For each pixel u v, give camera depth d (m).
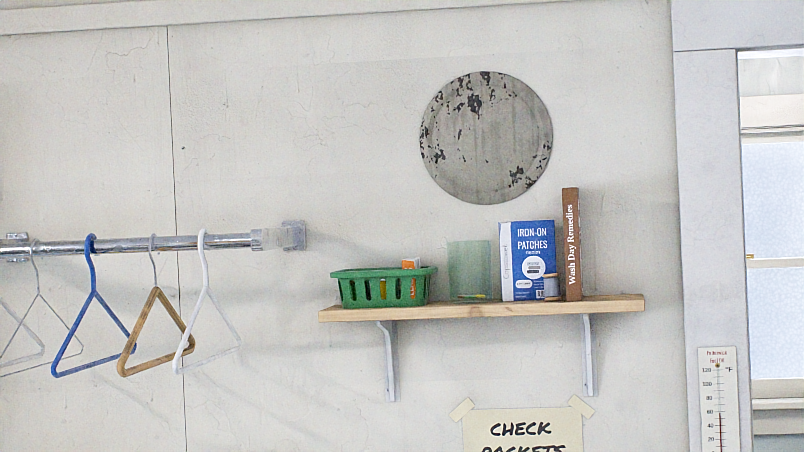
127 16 2.726
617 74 2.631
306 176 2.703
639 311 2.487
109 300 2.753
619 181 2.634
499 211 2.661
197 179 2.729
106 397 2.757
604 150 2.636
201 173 2.728
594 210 2.640
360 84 2.688
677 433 2.629
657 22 2.621
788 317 5.296
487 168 2.647
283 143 2.708
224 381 2.729
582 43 2.638
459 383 2.676
